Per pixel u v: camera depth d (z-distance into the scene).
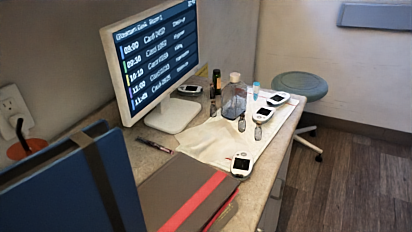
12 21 0.635
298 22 2.107
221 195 0.666
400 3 1.812
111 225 0.447
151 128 0.957
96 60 0.857
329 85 2.248
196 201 0.653
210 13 1.455
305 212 1.749
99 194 0.404
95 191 0.396
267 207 0.955
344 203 1.800
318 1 1.985
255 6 2.072
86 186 0.381
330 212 1.748
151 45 0.803
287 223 1.690
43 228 0.355
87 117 0.860
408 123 2.153
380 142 2.261
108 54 0.685
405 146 2.218
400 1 1.808
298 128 2.436
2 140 0.675
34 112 0.724
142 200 0.662
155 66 0.843
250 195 0.712
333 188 1.897
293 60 2.269
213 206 0.642
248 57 2.225
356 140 2.287
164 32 0.844
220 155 0.824
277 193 1.164
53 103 0.764
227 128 0.928
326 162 2.093
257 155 0.825
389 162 2.083
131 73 0.754
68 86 0.792
